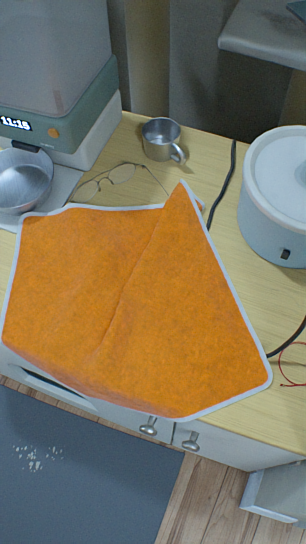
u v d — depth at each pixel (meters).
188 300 0.638
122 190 0.735
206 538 0.960
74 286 0.646
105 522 0.975
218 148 0.778
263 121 1.244
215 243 0.687
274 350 0.578
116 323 0.601
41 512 0.984
